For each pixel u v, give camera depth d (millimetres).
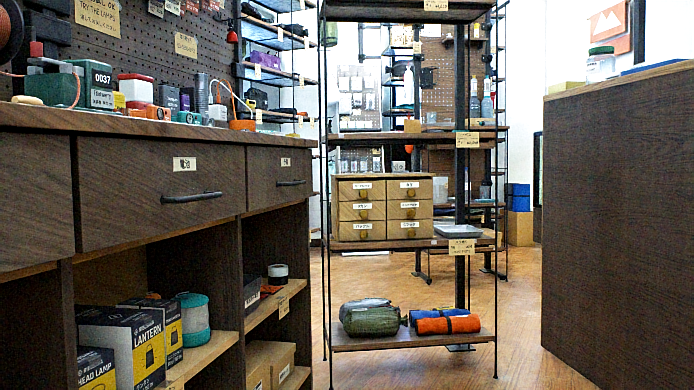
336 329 1748
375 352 1903
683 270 1234
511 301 2549
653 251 1334
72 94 633
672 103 1256
